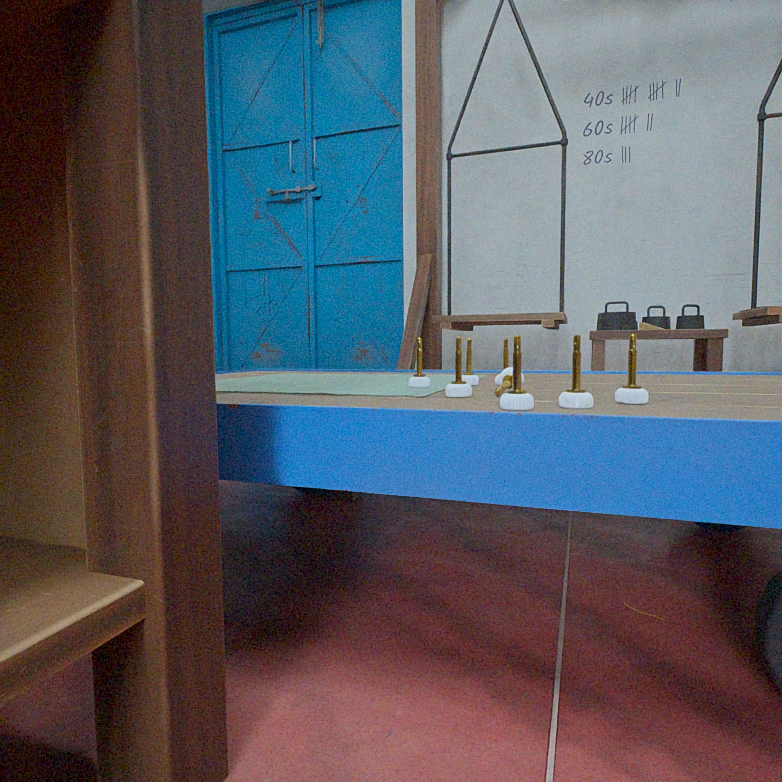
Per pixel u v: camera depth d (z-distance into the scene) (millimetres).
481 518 810
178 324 279
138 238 259
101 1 255
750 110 2035
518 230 2345
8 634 223
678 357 2178
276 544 711
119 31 253
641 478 318
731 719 373
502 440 343
